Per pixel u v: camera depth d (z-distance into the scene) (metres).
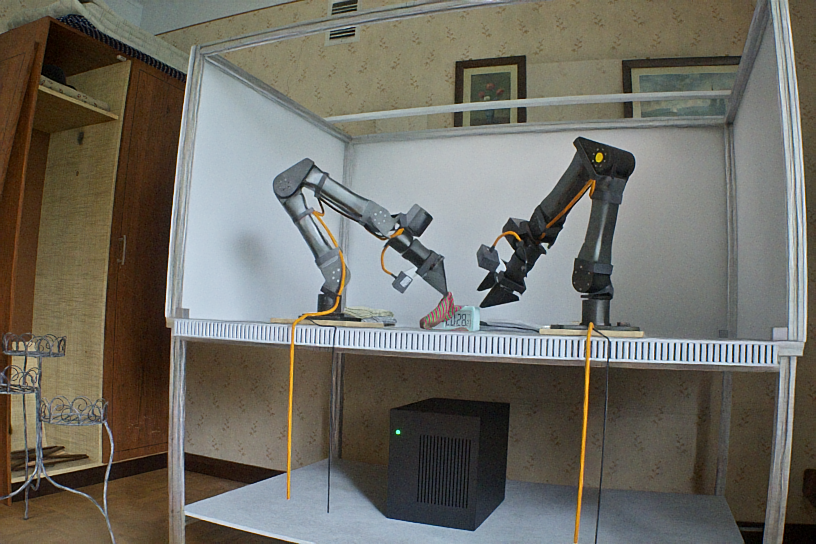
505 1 1.351
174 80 2.865
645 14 2.299
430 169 2.447
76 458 2.416
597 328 1.288
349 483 2.066
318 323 1.458
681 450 2.145
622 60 2.291
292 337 1.396
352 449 2.620
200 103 1.723
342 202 1.566
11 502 2.053
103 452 2.494
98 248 2.567
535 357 1.223
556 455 2.312
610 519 1.702
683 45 2.238
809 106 2.050
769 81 1.330
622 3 2.335
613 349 1.168
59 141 2.739
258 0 3.000
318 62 2.830
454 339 1.289
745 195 1.785
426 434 1.668
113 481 2.573
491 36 2.530
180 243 1.631
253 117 1.970
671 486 2.146
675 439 2.156
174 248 1.634
